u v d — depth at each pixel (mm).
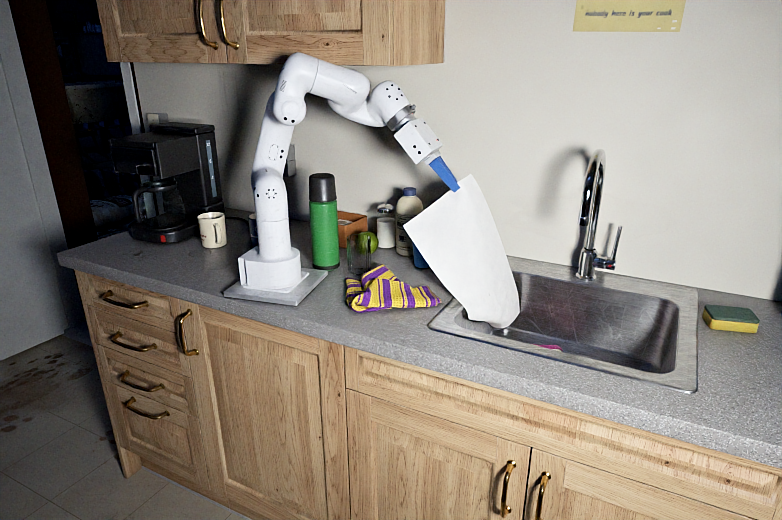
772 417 908
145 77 2082
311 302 1321
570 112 1405
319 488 1491
